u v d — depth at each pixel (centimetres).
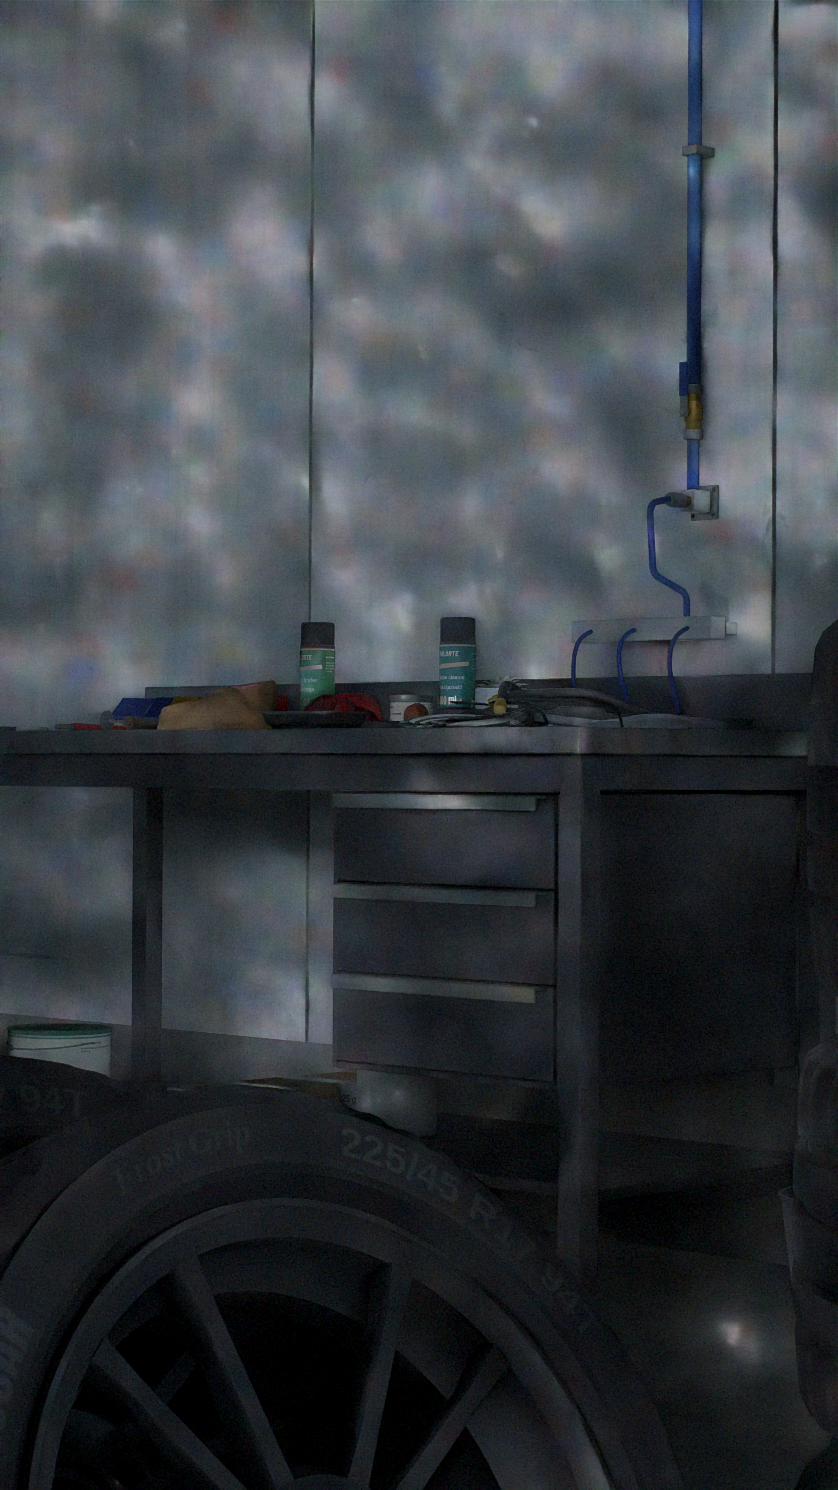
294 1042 615.3
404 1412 202.1
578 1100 471.6
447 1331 197.0
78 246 665.6
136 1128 183.0
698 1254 540.9
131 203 653.5
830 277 525.4
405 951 498.8
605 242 560.8
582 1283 471.7
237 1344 203.5
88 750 548.1
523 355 574.6
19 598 678.2
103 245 659.7
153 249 648.3
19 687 677.8
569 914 473.3
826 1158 165.1
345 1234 191.5
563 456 567.3
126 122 654.9
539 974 478.5
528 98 574.5
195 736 528.2
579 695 515.3
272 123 623.2
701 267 545.1
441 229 589.8
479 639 581.5
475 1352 197.2
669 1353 448.8
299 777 516.7
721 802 503.1
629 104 557.3
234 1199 186.5
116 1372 175.6
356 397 605.3
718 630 535.1
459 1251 196.4
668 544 549.6
